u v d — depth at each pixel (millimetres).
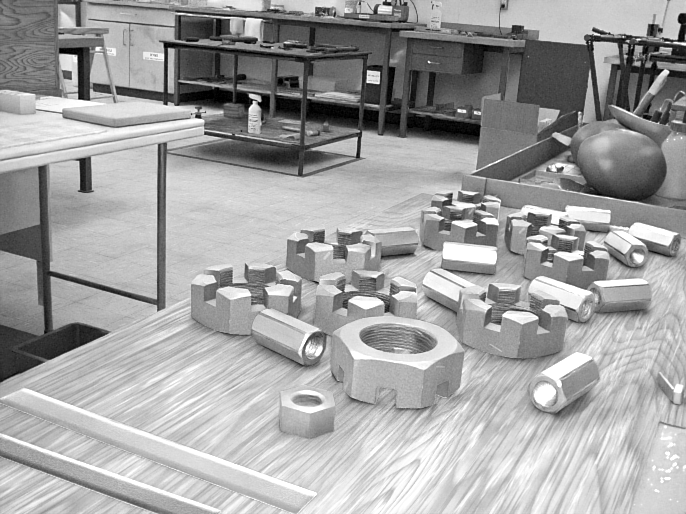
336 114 7862
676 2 6327
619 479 446
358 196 4757
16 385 501
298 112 7934
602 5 6575
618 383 564
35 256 2813
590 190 1324
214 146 5943
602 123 1467
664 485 443
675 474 454
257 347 581
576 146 1479
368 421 490
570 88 6321
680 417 521
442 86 7334
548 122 5335
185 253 3528
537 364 586
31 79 2533
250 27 7123
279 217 4196
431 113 6806
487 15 7008
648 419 516
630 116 1436
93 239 3628
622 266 830
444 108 7086
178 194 4511
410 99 7413
